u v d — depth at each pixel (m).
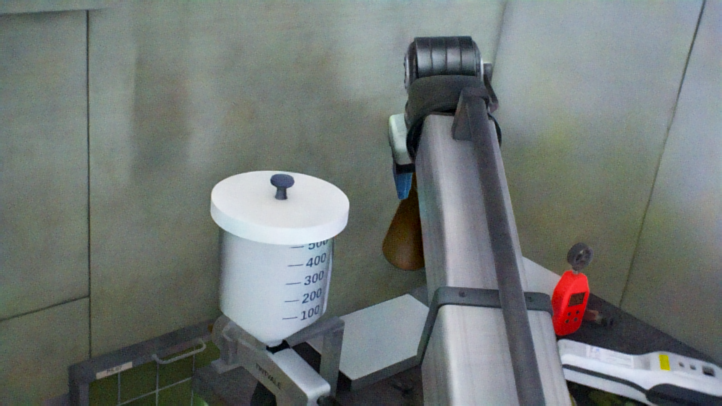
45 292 1.570
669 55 1.851
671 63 1.851
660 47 1.863
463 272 0.593
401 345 1.121
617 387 1.095
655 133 1.910
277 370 0.707
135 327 1.742
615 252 2.045
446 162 0.675
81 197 1.545
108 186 1.575
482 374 0.523
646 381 1.075
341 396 1.037
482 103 0.664
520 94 2.169
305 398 0.684
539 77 2.116
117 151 1.560
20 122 1.416
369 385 1.064
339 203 0.683
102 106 1.505
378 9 1.863
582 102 2.037
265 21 1.672
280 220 0.642
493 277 0.593
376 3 1.852
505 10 2.156
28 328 1.574
